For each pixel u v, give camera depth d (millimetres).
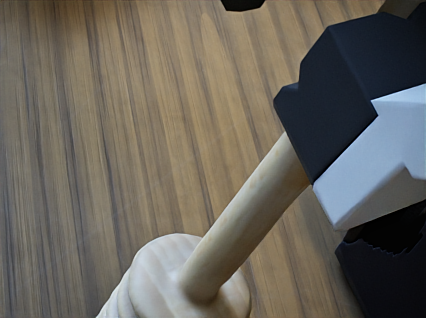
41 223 166
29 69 188
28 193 169
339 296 184
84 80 192
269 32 227
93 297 161
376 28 81
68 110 185
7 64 186
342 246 183
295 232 190
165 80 202
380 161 78
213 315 137
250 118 206
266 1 235
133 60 202
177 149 191
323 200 88
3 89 182
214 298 138
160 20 213
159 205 180
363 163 80
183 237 144
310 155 88
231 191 190
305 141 88
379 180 79
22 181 170
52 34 197
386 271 172
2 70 185
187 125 196
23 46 191
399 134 74
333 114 83
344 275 188
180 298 136
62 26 199
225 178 191
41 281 159
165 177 185
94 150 182
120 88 195
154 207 179
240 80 212
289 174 113
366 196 81
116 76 197
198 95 203
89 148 182
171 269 139
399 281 169
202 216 183
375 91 78
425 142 71
